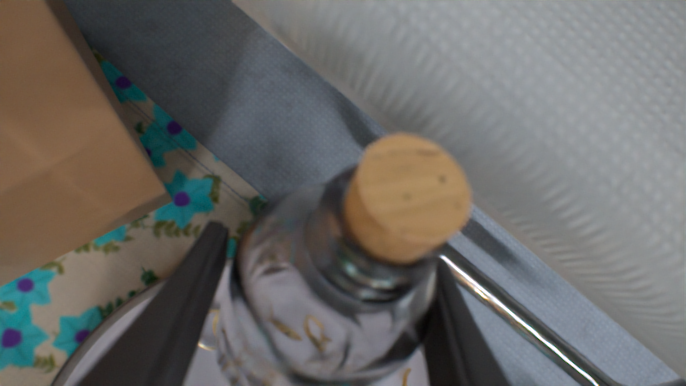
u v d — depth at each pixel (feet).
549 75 0.334
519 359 0.861
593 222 0.355
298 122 0.890
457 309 0.291
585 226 0.361
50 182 0.492
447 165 0.208
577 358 0.605
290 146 0.875
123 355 0.212
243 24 0.917
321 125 0.897
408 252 0.199
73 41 0.589
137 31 0.872
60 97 0.387
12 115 0.369
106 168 0.541
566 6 0.347
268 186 0.849
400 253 0.201
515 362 0.858
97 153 0.498
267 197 0.844
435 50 0.338
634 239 0.345
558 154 0.337
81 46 0.619
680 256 0.336
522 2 0.340
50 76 0.362
